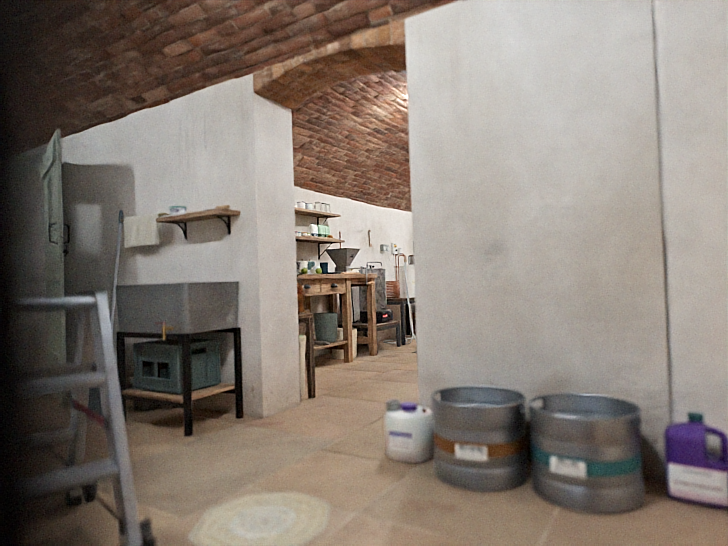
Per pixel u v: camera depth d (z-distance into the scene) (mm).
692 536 1445
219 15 2605
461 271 2233
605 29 1919
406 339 6440
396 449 2107
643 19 1852
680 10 1793
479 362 2191
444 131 2273
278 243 3040
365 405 3099
